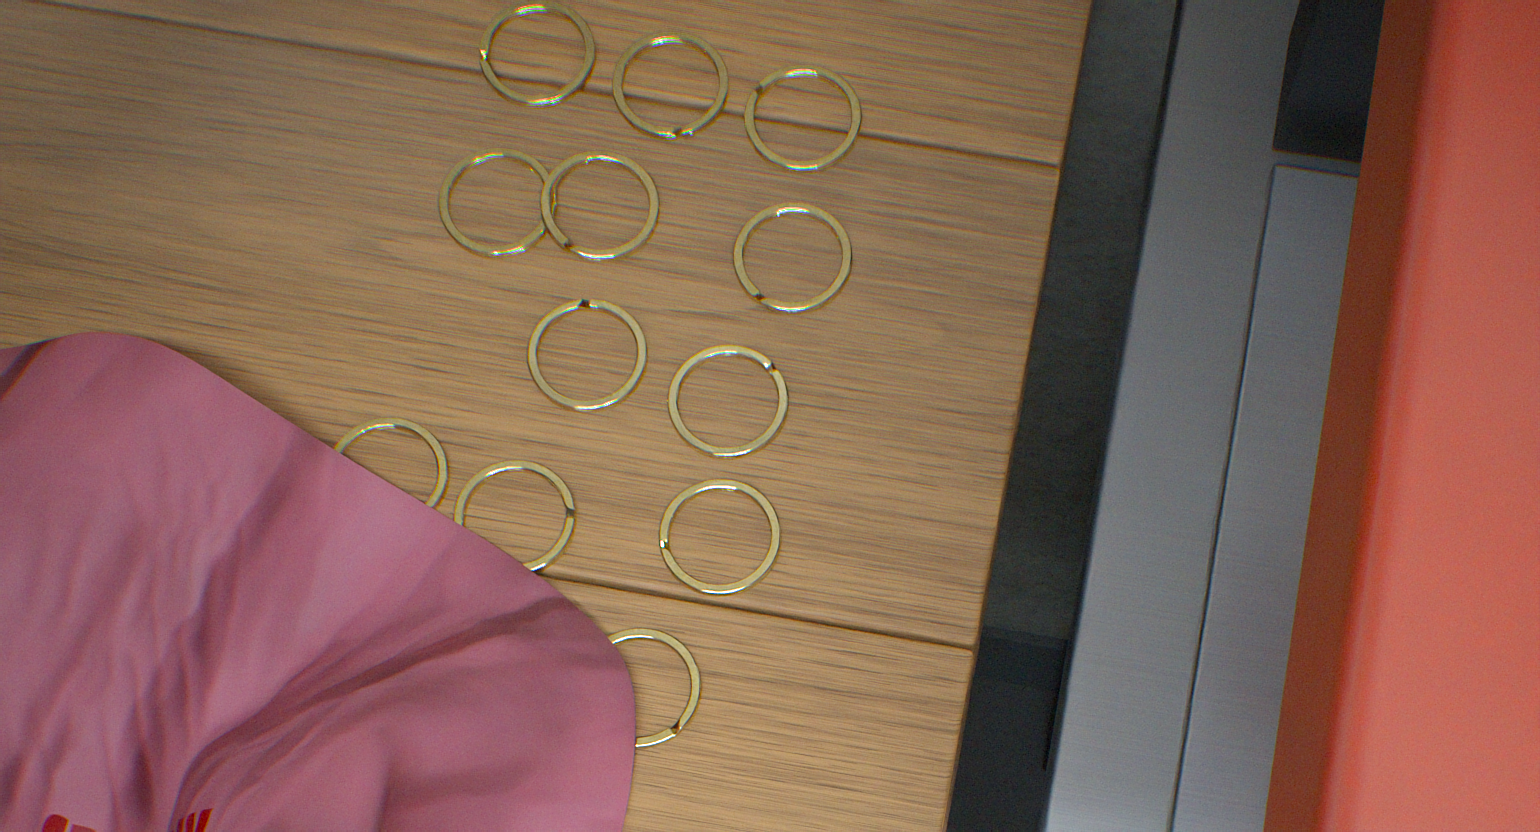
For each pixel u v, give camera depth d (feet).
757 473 2.012
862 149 2.084
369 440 2.019
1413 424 0.966
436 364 2.036
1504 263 0.982
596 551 1.995
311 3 2.120
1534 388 0.968
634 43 2.099
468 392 2.030
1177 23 2.338
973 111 2.093
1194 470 2.222
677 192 2.075
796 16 2.116
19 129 2.090
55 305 2.050
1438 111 1.002
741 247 2.051
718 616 1.981
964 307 2.048
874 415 2.024
